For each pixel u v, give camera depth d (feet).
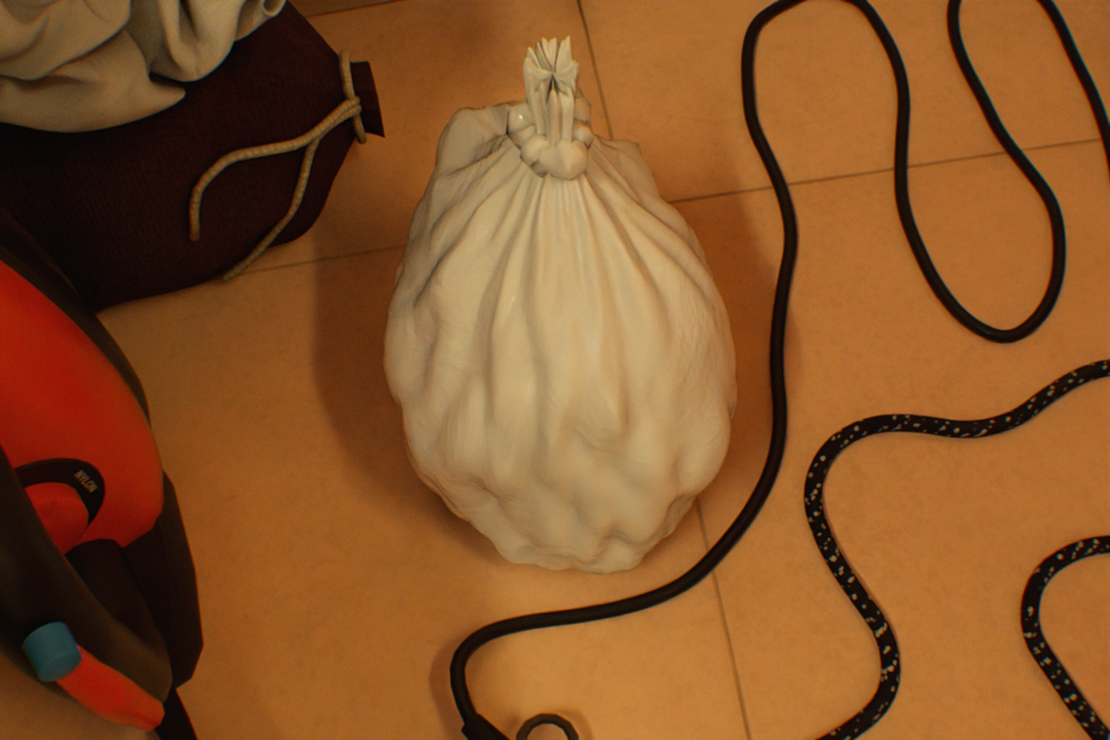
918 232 1.678
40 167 1.401
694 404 1.292
